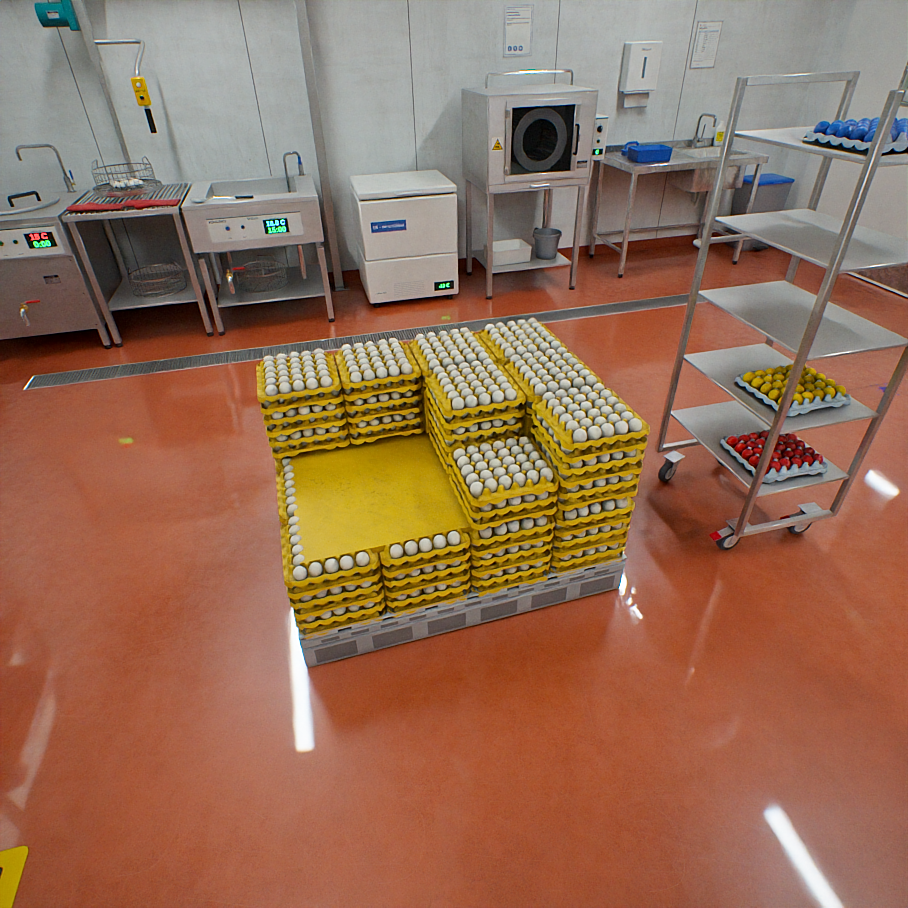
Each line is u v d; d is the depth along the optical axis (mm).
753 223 2092
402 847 1563
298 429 2162
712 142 5210
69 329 3995
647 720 1833
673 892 1468
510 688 1933
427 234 4373
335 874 1517
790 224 2070
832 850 1534
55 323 3952
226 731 1837
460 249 5231
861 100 4627
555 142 4312
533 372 2096
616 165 4749
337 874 1517
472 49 4393
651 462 2913
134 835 1603
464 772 1718
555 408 1900
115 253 4461
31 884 1515
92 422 3348
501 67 4507
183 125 4221
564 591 2168
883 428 3105
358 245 4682
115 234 4503
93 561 2452
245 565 2412
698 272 2260
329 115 4407
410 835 1586
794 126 5348
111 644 2112
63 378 3814
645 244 5644
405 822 1613
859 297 4573
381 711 1878
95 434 3245
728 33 4767
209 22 3936
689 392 3457
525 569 2051
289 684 1965
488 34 4364
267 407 2119
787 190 5284
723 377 2330
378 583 1891
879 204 4623
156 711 1897
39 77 3882
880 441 3010
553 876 1502
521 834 1582
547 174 4244
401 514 1978
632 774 1701
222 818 1632
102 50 3883
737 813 1611
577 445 1780
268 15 3991
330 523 1950
